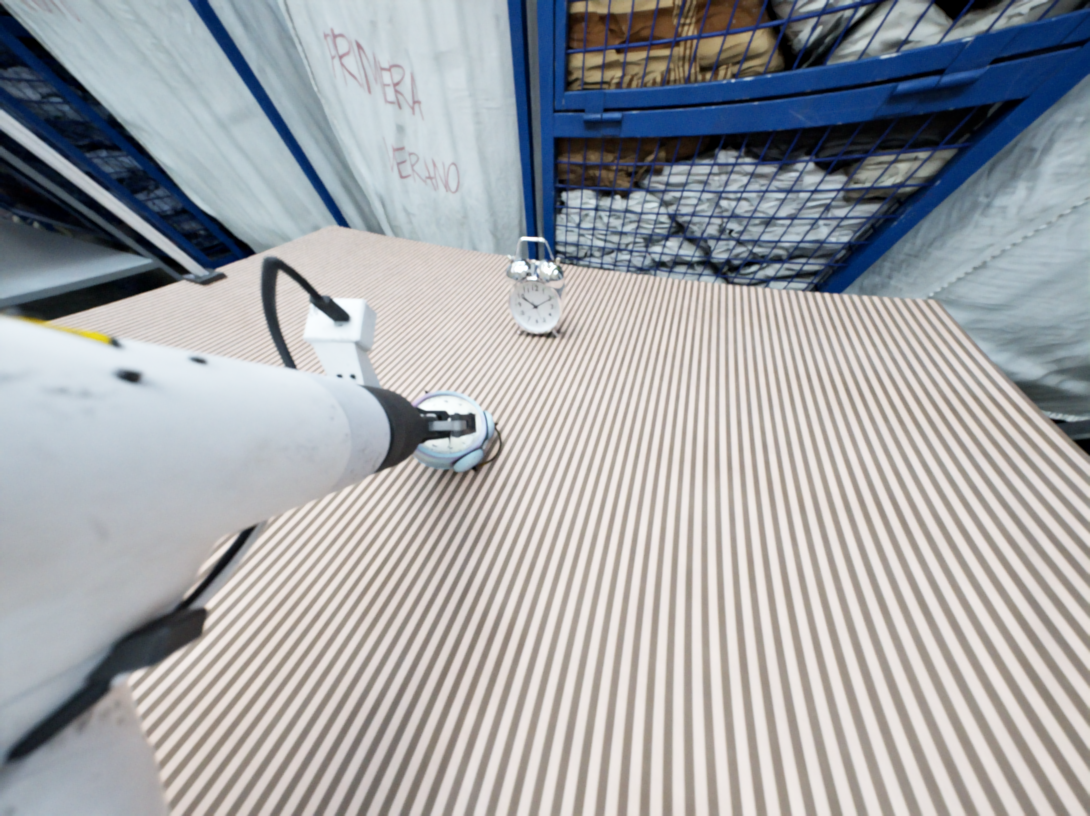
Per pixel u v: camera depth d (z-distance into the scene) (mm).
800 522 311
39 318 77
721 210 719
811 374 447
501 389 454
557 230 895
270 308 150
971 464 349
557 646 252
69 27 1164
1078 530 308
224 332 572
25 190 2106
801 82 540
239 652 264
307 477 113
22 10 1198
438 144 947
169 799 222
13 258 1829
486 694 236
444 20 765
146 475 69
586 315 579
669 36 566
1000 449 360
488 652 251
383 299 645
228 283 695
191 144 1307
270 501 102
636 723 225
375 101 943
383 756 222
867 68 516
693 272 859
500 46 794
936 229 754
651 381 452
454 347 528
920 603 270
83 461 62
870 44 519
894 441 370
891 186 605
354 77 919
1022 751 225
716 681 238
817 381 438
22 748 78
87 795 79
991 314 773
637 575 283
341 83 942
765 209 689
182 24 1078
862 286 890
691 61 562
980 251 722
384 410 175
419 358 510
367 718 233
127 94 1253
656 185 726
